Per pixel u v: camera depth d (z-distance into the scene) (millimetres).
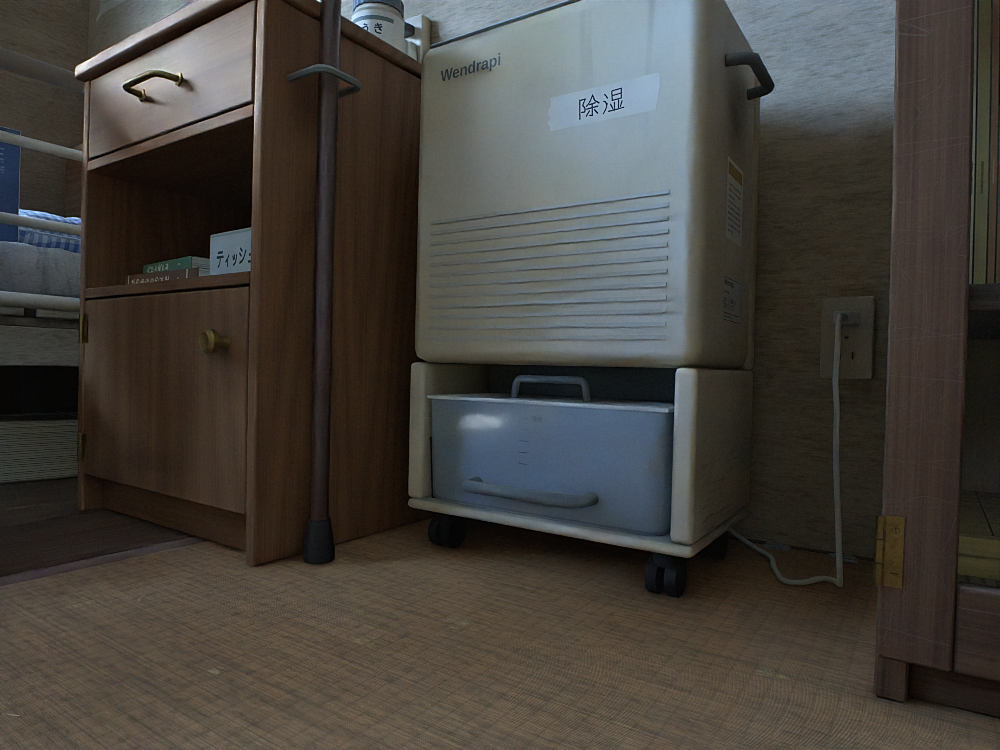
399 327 842
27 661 448
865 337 740
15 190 1083
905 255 399
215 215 1041
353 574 661
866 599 616
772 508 821
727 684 443
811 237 795
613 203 613
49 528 796
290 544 707
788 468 811
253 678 437
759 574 689
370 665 461
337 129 696
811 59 794
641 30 596
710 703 417
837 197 779
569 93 638
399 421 848
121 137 824
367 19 845
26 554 687
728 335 652
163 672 441
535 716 398
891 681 420
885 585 404
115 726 373
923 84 392
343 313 762
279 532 695
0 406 1711
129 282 909
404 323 850
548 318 652
